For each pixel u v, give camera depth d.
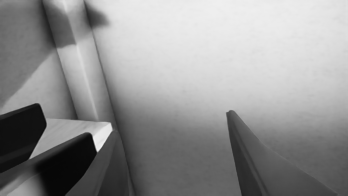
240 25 0.582
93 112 0.721
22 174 0.127
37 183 0.134
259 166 0.106
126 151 0.798
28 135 0.184
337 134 0.585
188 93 0.672
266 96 0.610
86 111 0.728
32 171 0.130
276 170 0.103
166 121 0.719
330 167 0.612
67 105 0.725
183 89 0.673
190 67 0.649
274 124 0.624
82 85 0.705
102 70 0.737
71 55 0.686
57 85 0.703
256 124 0.639
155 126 0.736
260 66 0.594
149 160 0.779
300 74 0.572
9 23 0.613
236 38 0.593
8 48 0.612
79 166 0.144
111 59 0.716
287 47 0.564
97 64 0.719
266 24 0.564
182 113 0.696
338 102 0.564
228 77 0.626
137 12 0.651
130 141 0.781
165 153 0.753
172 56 0.656
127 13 0.660
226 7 0.580
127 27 0.672
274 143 0.638
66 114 0.723
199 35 0.618
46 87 0.681
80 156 0.143
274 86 0.598
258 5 0.558
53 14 0.666
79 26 0.676
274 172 0.103
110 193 0.120
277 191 0.096
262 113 0.626
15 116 0.179
